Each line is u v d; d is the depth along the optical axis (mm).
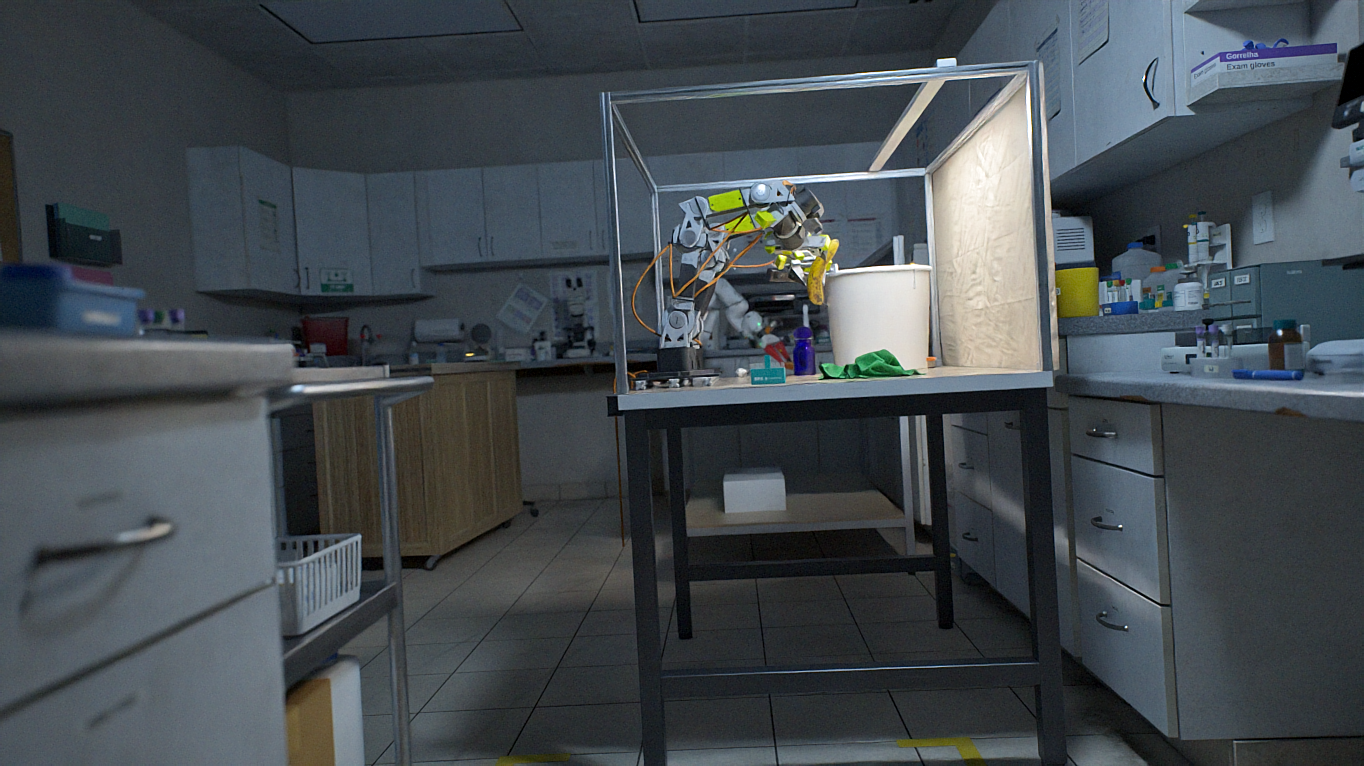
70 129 4084
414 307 6081
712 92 1868
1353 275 1922
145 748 645
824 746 2060
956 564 3374
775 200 2188
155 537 612
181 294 4815
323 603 1329
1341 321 1924
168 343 652
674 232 2217
